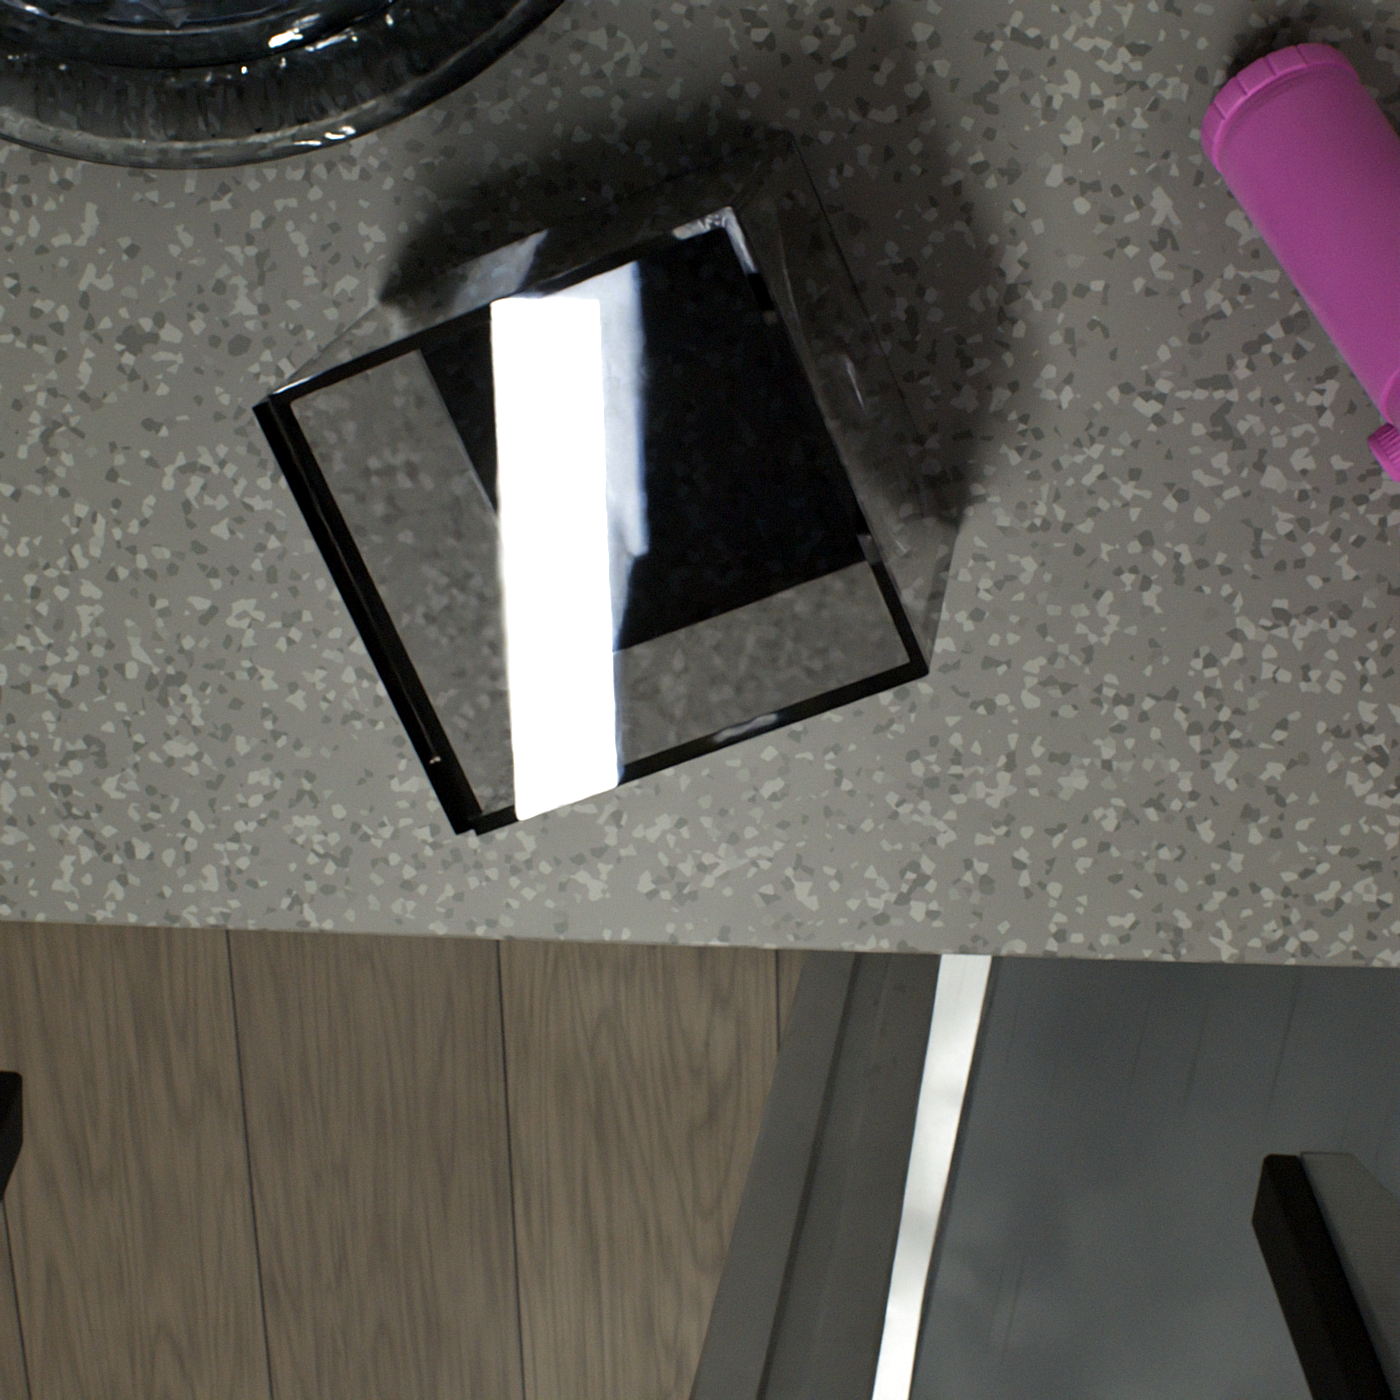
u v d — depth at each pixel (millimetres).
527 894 538
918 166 483
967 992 1355
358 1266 1627
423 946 1554
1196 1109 1249
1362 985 1219
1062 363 491
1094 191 481
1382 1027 1224
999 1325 1298
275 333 508
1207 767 512
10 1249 1656
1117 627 505
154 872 547
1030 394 494
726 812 527
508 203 495
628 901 535
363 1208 1614
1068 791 517
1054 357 491
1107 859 520
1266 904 519
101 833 546
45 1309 1667
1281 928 520
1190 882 519
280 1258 1633
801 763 522
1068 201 482
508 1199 1599
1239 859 517
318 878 542
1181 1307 1282
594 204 493
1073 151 479
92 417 518
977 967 1350
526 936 541
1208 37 470
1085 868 521
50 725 539
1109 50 472
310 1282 1635
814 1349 656
